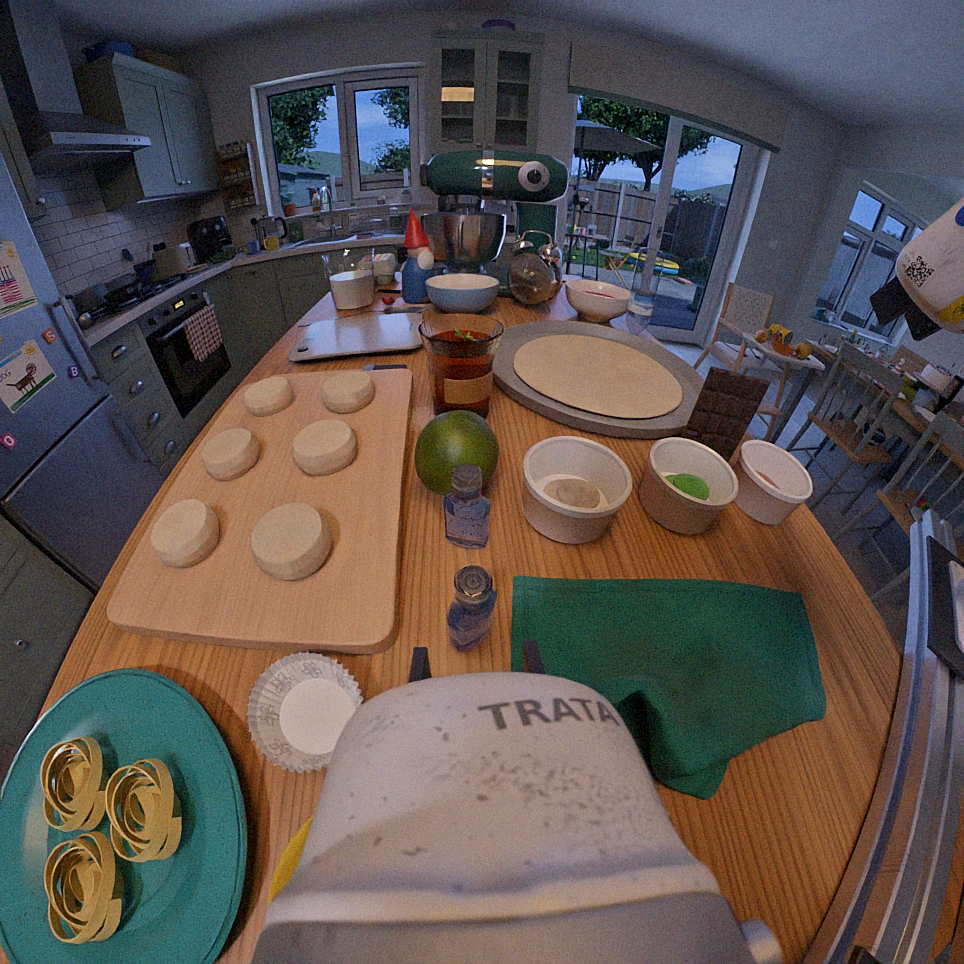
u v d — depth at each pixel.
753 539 0.285
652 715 0.153
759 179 1.855
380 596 0.226
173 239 1.714
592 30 1.236
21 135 0.500
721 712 0.154
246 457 0.300
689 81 1.382
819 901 0.082
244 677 0.192
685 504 0.267
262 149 1.691
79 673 0.165
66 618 0.775
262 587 0.224
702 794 0.141
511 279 0.695
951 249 0.066
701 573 0.261
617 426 0.371
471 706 0.064
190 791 0.127
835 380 1.328
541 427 0.400
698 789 0.143
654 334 3.067
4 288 0.490
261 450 0.332
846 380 1.259
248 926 0.087
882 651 0.187
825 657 0.194
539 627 0.232
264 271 1.836
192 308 1.488
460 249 0.691
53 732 0.120
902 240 1.981
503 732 0.057
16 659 0.557
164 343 1.319
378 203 2.062
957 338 1.108
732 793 0.141
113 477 1.004
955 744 0.096
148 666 0.184
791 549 0.275
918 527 0.267
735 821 0.128
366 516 0.276
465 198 0.674
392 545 0.257
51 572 0.741
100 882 0.071
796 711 0.155
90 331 0.907
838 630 0.209
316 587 0.228
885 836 0.087
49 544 0.709
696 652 0.203
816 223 1.966
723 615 0.230
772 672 0.180
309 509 0.247
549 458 0.319
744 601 0.237
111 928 0.059
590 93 1.530
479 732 0.057
